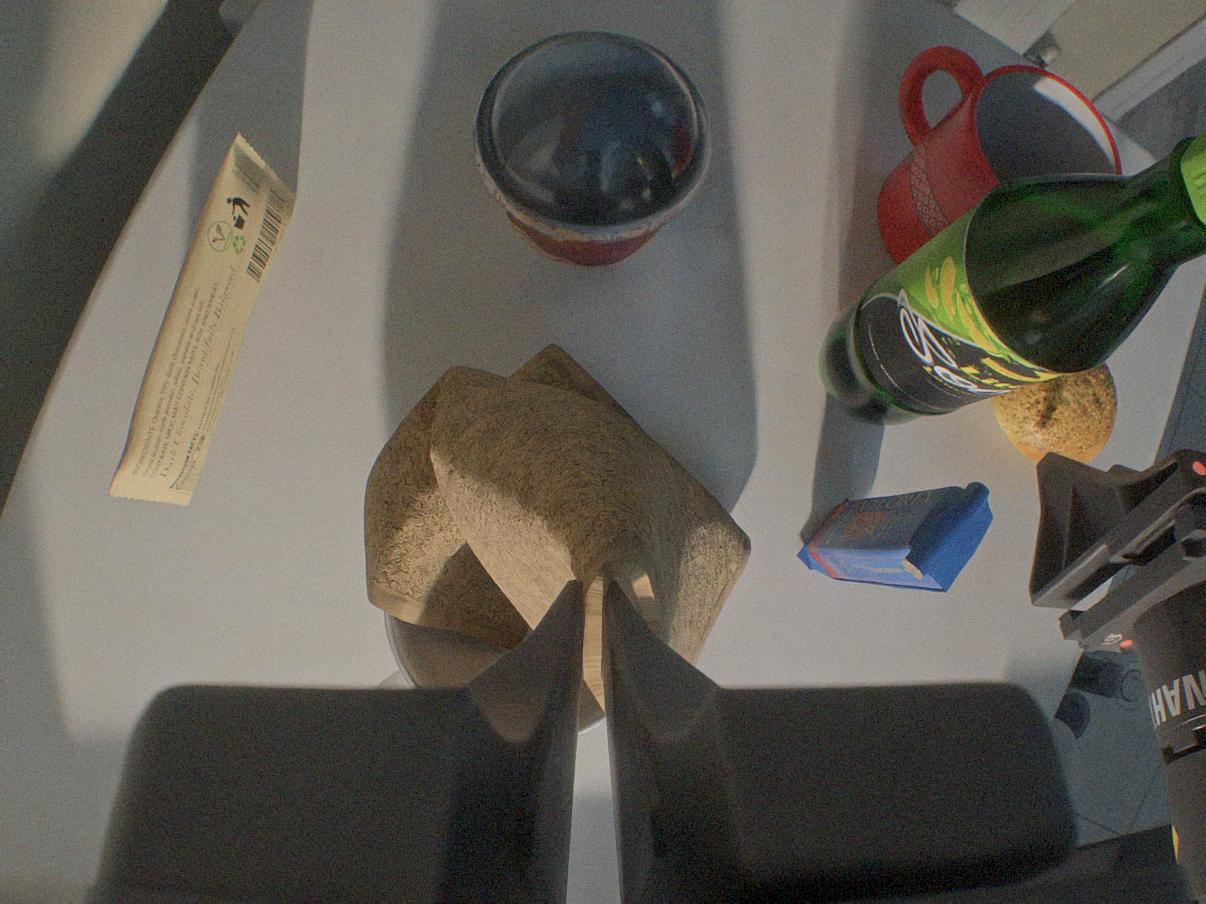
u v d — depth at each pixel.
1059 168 0.283
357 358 0.323
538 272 0.326
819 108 0.329
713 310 0.334
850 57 0.328
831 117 0.330
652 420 0.336
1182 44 0.822
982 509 0.236
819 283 0.337
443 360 0.327
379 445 0.328
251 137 0.308
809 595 0.349
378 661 0.336
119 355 0.313
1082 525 0.275
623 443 0.201
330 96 0.310
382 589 0.262
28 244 0.346
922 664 0.357
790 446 0.342
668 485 0.260
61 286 0.393
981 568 0.355
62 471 0.315
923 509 0.246
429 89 0.314
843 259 0.337
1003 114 0.278
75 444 0.314
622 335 0.332
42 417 0.313
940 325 0.216
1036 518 0.356
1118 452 0.357
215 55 0.408
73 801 0.329
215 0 0.373
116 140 0.370
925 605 0.354
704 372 0.336
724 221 0.331
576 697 0.130
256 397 0.321
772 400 0.340
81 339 0.310
